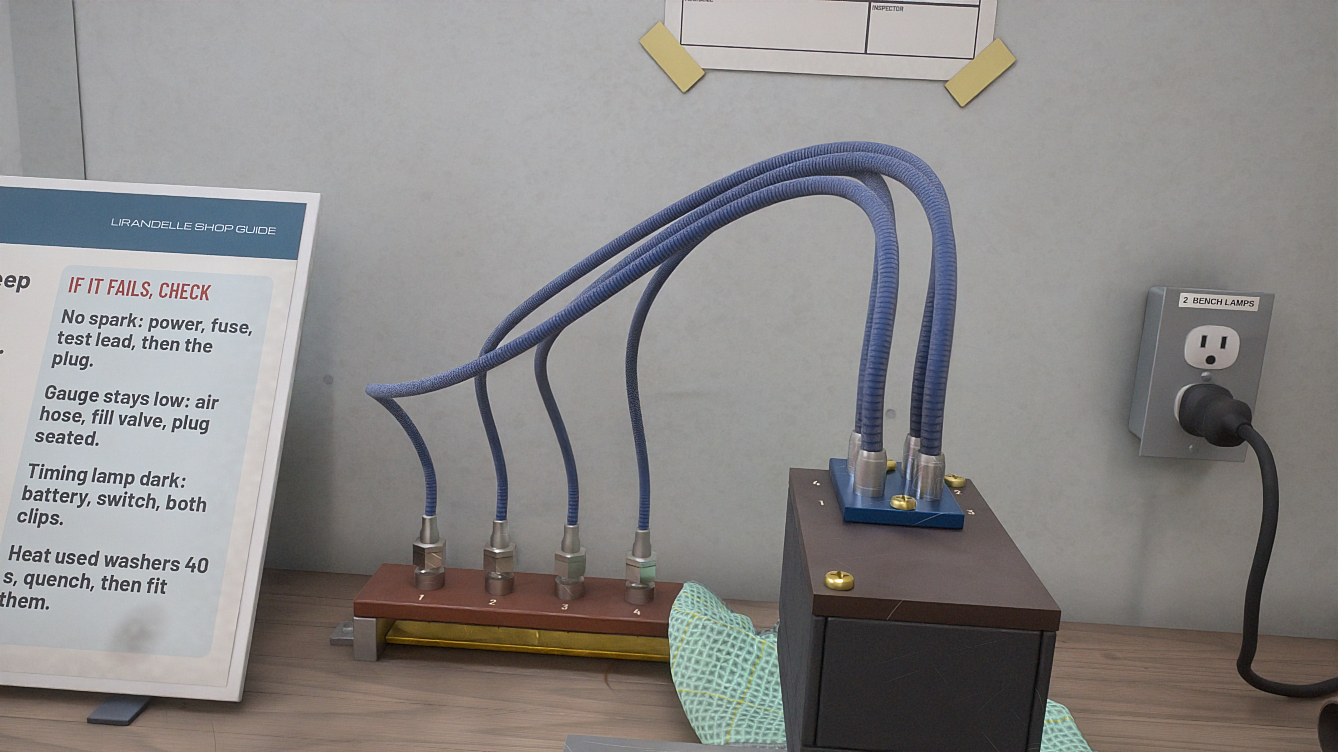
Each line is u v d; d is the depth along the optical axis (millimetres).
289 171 749
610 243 509
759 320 757
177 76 738
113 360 669
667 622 671
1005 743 297
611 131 733
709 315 758
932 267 368
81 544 640
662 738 618
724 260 749
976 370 758
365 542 809
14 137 753
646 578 688
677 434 779
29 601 632
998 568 313
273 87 737
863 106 722
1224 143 716
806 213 739
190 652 623
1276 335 743
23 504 647
